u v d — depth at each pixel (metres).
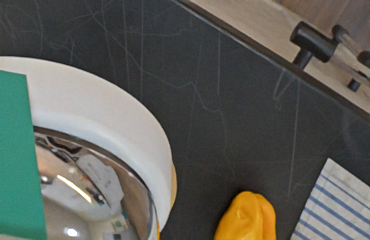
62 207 0.129
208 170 0.381
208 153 0.379
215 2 0.690
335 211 0.364
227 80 0.365
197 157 0.381
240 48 0.359
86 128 0.142
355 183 0.357
